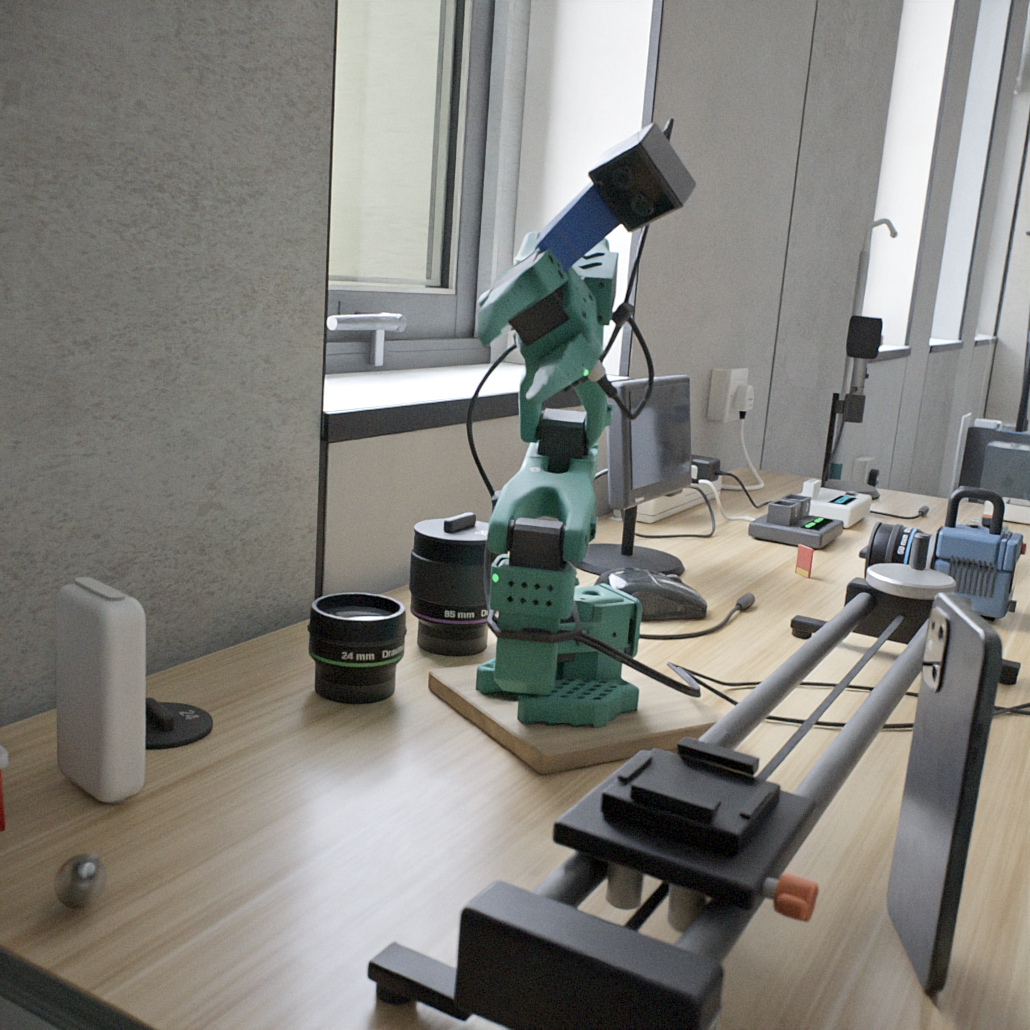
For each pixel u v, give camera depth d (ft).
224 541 2.869
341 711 2.521
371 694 2.571
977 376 14.822
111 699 1.947
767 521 4.535
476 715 2.487
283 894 1.785
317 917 1.730
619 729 2.414
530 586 2.307
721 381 5.815
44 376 2.319
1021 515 5.276
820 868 1.991
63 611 2.006
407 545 3.612
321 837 1.968
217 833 1.955
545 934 1.378
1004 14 12.365
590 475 2.558
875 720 2.239
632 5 4.649
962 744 1.576
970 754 1.555
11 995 1.605
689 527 4.693
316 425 3.111
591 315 2.082
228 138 2.649
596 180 2.038
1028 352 12.212
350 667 2.527
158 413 2.605
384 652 2.547
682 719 2.495
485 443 3.934
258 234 2.789
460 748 2.374
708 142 5.262
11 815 1.963
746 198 5.848
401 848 1.952
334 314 4.210
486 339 1.865
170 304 2.581
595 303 2.128
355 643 2.513
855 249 8.023
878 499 5.677
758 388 6.582
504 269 5.062
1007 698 2.929
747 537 4.587
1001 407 15.926
